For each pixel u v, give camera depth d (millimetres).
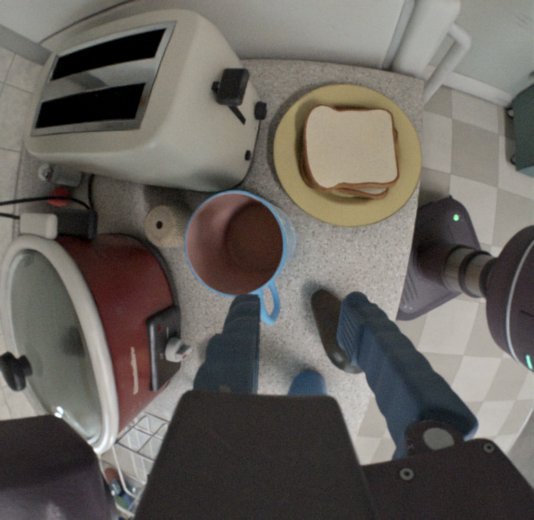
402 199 297
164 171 218
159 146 176
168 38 157
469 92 994
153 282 312
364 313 165
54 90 183
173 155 192
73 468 51
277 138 315
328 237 335
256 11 230
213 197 230
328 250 336
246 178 345
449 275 708
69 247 223
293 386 322
